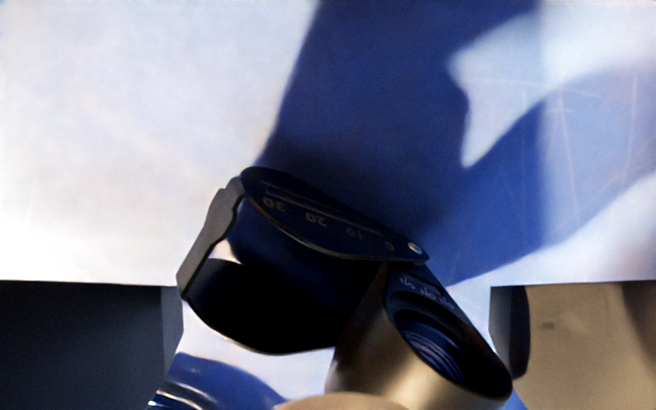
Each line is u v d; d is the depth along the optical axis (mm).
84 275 140
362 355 108
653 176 144
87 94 124
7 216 132
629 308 80
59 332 83
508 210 144
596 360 88
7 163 128
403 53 126
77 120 126
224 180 134
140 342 106
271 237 140
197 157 131
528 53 129
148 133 128
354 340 114
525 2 125
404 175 137
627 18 128
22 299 76
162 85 124
